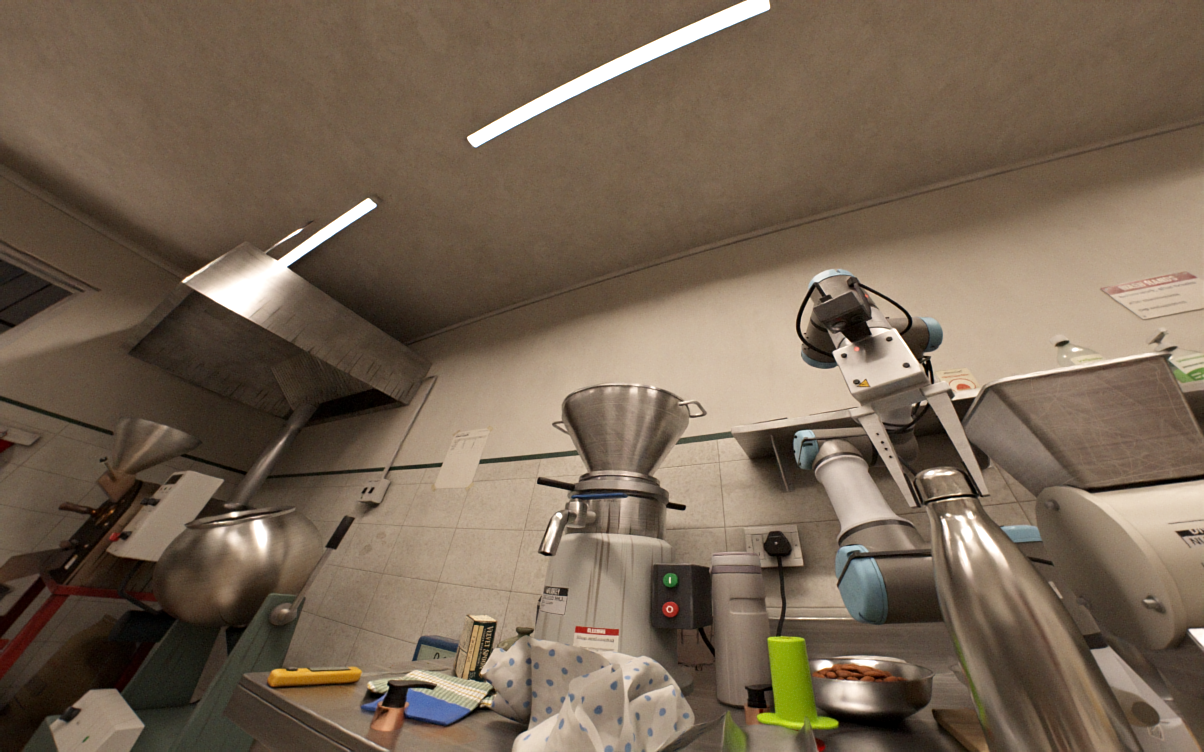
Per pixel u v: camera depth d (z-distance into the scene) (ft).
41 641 3.731
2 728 2.628
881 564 1.051
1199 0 2.514
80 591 2.824
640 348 4.667
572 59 3.638
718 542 2.670
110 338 5.367
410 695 1.043
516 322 6.596
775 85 3.757
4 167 4.437
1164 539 0.513
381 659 2.981
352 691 1.074
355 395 7.449
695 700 1.315
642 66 3.679
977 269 3.347
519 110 4.033
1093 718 0.429
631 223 5.538
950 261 3.562
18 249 4.547
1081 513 0.654
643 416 2.322
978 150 4.113
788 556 2.302
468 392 5.632
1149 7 2.643
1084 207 3.256
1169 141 3.316
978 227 3.707
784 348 3.728
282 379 7.221
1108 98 3.380
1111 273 2.691
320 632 3.471
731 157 4.551
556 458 3.948
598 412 2.342
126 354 5.519
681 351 4.327
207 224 5.587
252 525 2.839
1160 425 0.644
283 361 7.037
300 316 4.886
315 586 4.008
